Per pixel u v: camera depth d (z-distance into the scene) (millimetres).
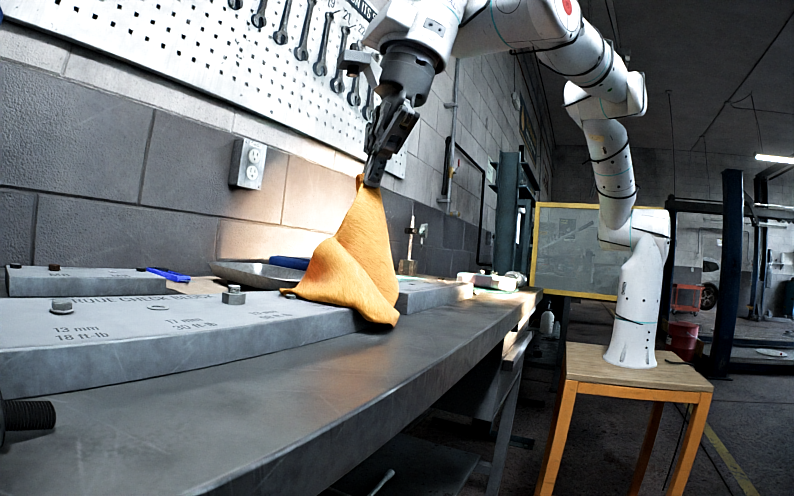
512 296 846
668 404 2111
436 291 572
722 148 6924
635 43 4183
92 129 472
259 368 218
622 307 849
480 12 428
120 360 149
